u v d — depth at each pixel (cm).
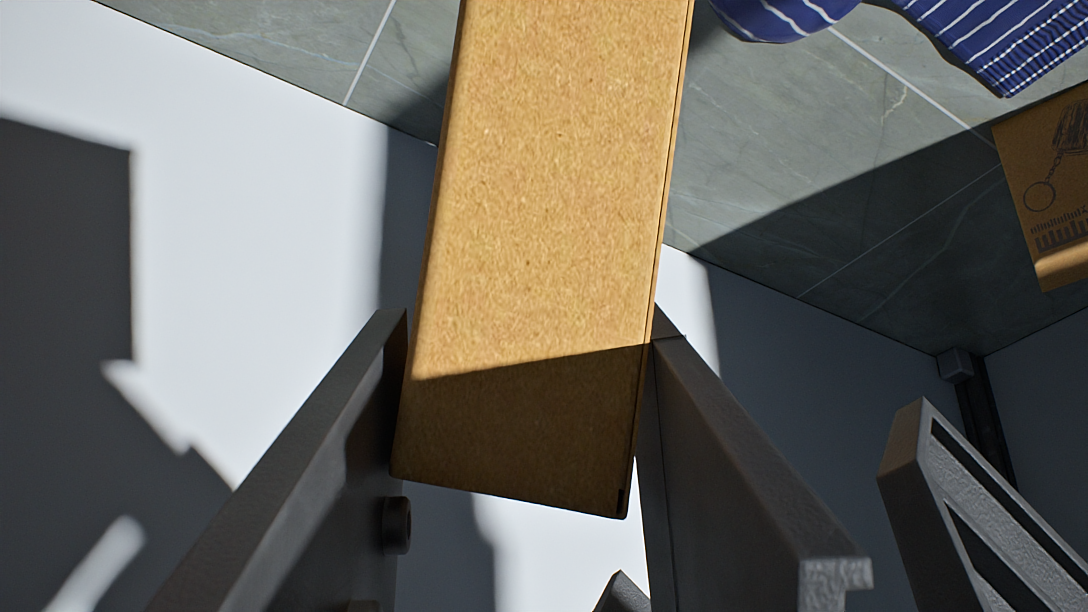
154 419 27.1
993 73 36.4
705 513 7.0
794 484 5.7
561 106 9.6
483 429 9.2
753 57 35.3
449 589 31.2
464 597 31.4
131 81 30.9
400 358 10.9
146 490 26.2
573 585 34.6
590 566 35.5
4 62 28.4
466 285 9.3
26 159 27.6
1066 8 33.4
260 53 33.9
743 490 5.8
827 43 34.8
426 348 9.2
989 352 61.0
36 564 23.7
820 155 41.0
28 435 24.8
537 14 9.6
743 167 41.5
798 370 50.1
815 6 32.8
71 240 27.6
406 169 37.4
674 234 46.2
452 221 9.3
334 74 35.0
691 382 8.0
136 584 25.1
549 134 9.5
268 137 33.6
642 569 37.1
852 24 34.0
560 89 9.6
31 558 23.7
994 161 42.0
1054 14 33.7
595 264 9.5
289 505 5.6
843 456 49.6
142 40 31.8
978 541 8.8
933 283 52.1
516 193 9.4
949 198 44.6
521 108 9.5
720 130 39.1
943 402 59.4
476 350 9.2
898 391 56.2
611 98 9.6
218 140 32.2
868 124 39.2
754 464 6.0
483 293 9.3
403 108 36.9
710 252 47.9
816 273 50.5
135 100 30.8
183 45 32.8
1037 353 58.1
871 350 56.1
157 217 29.6
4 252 26.2
